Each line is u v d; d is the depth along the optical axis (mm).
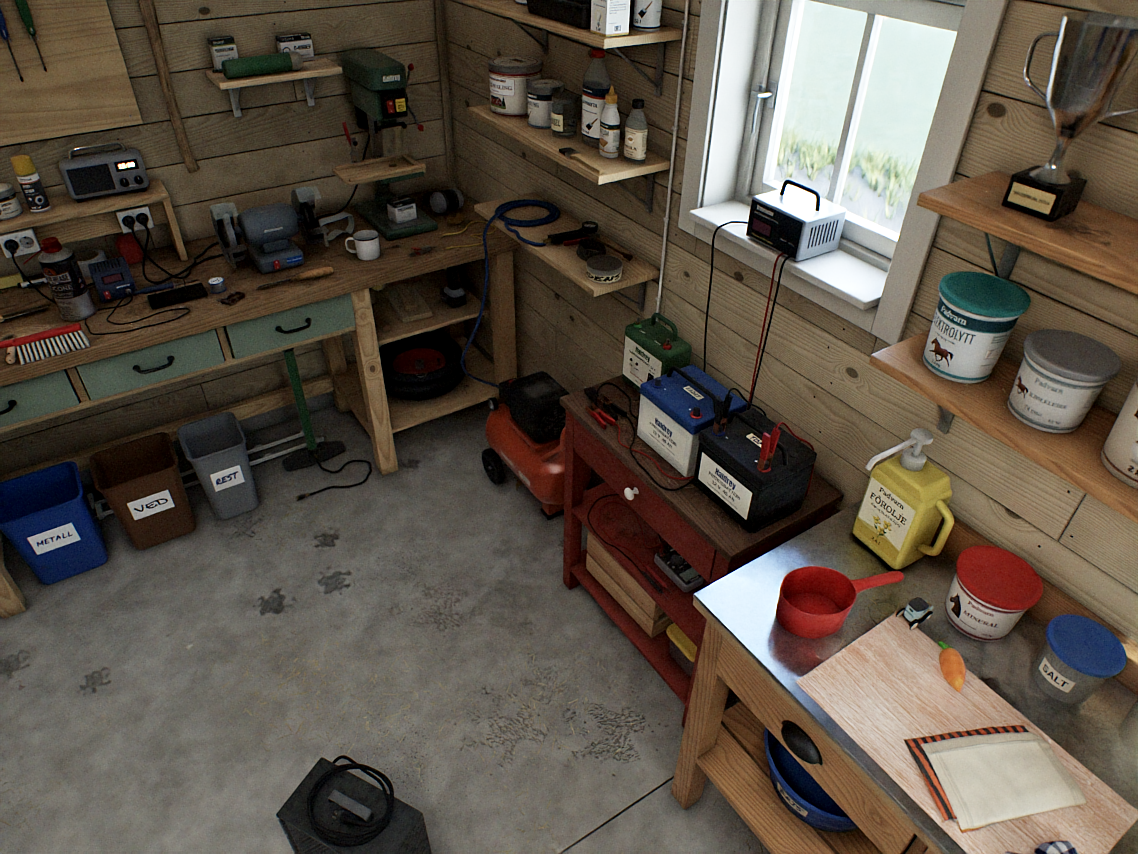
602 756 2161
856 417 1770
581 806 2046
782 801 1775
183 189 2638
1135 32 957
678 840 1979
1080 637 1347
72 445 2888
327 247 2705
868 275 1674
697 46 1779
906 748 1293
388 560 2731
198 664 2370
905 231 1480
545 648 2448
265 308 2393
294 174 2825
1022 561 1469
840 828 1695
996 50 1241
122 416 2940
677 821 2018
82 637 2438
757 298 1918
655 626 2314
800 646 1459
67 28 2198
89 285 2452
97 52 2270
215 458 2690
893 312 1567
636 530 2319
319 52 2649
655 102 1995
